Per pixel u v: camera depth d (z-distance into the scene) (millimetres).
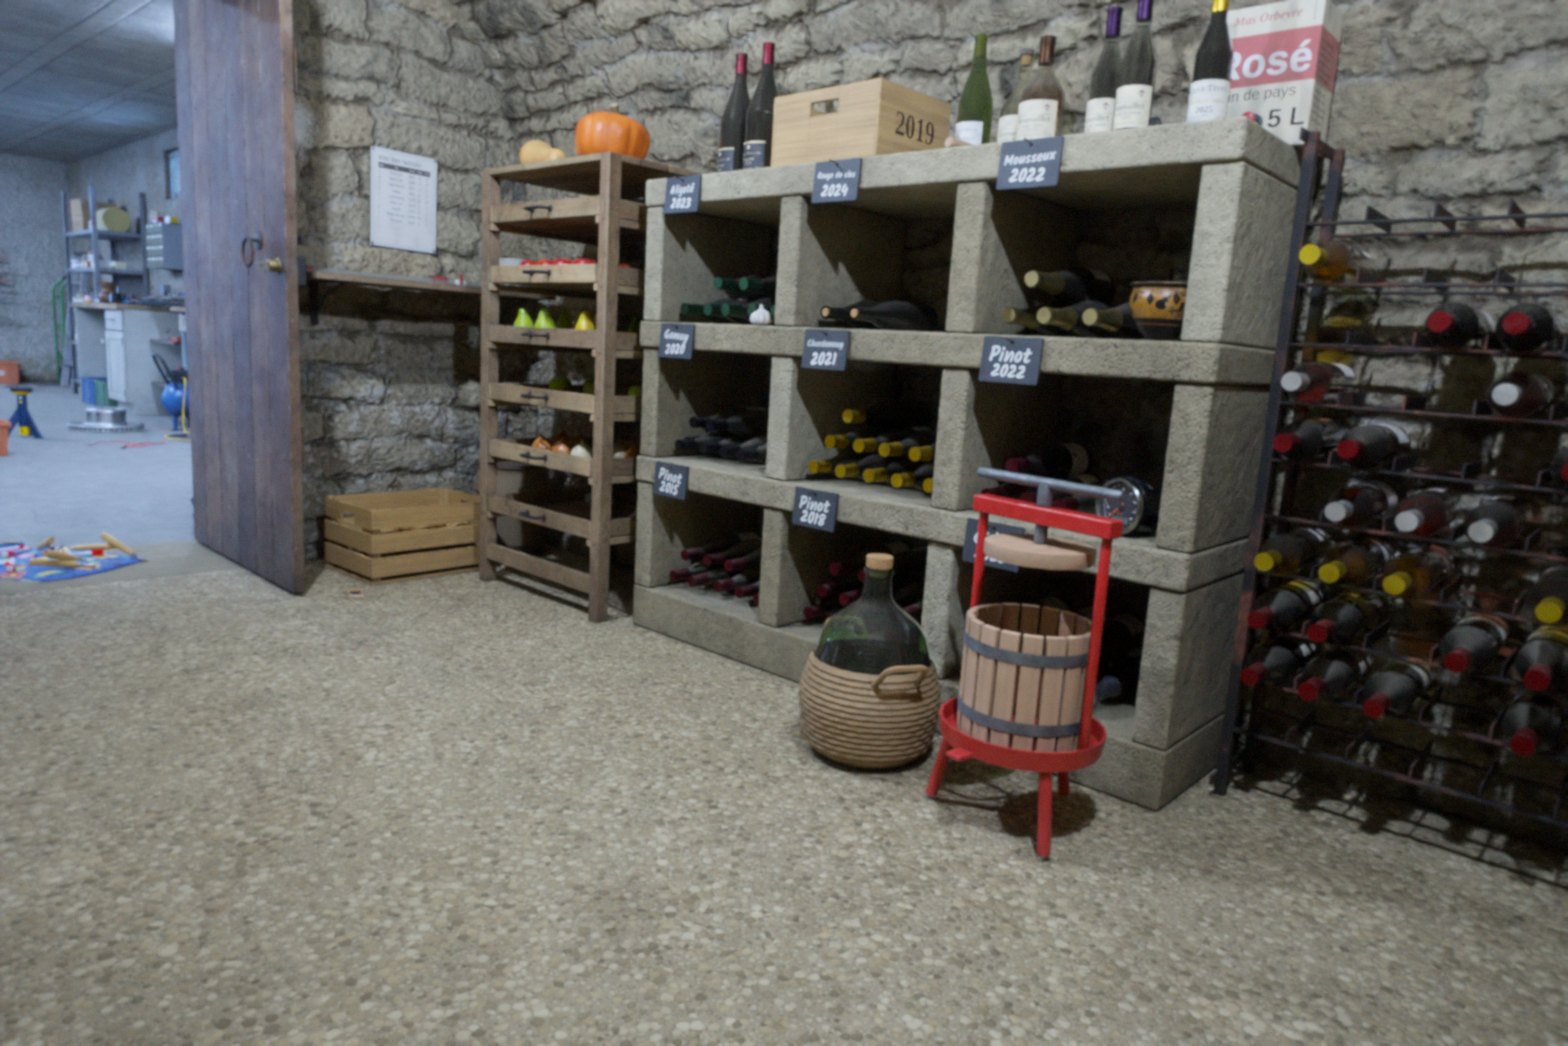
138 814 1601
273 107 2721
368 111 3321
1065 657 1616
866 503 2226
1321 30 1765
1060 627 1793
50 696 2062
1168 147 1712
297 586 2911
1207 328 1702
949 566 2104
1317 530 1901
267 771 1781
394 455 3562
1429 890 1611
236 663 2327
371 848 1540
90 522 3762
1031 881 1563
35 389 9542
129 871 1436
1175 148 1704
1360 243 1927
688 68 2989
